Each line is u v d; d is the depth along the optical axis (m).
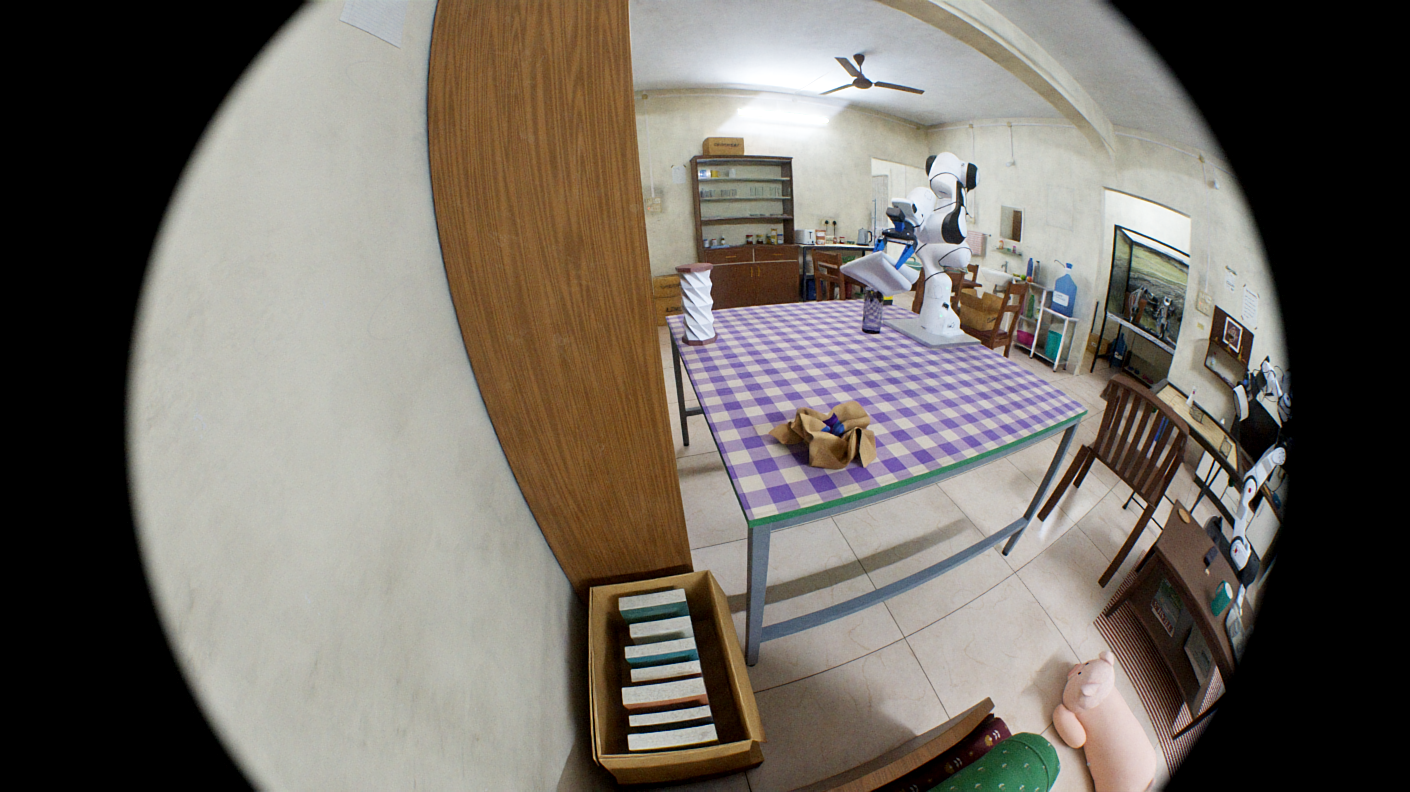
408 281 0.307
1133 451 0.693
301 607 0.108
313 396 0.164
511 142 0.317
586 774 0.437
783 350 1.148
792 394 0.887
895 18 1.075
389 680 0.166
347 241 0.189
